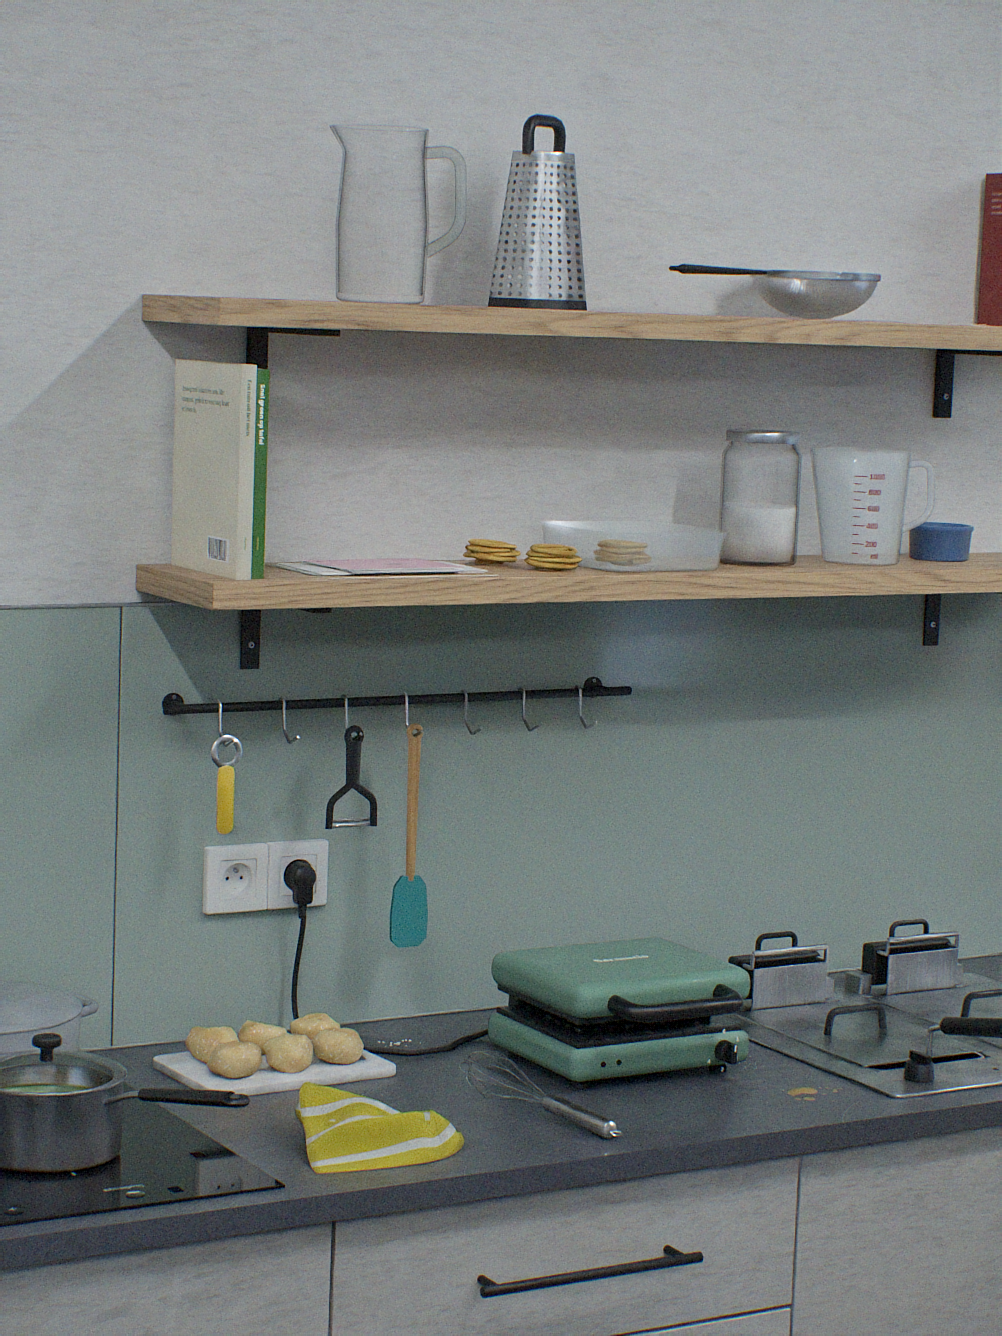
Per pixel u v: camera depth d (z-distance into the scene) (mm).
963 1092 3439
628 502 3779
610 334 3470
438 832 3685
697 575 3579
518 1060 3506
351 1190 2970
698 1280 3238
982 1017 3788
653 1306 3211
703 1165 3196
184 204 3407
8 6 3267
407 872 3580
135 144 3366
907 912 4097
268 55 3438
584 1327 3166
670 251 3763
